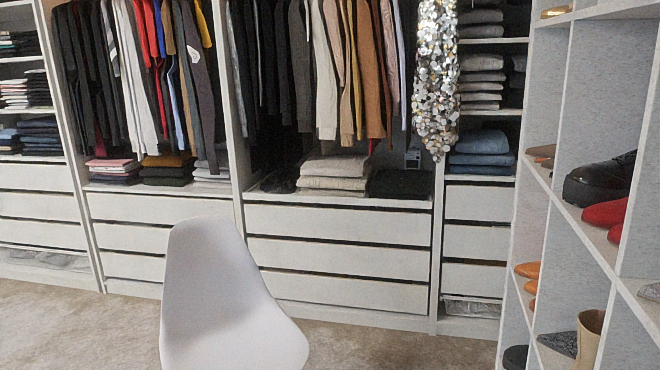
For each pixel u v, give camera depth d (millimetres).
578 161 826
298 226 2097
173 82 2117
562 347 886
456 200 1861
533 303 1039
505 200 1808
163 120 2102
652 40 732
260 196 2098
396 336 2097
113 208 2357
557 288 916
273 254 2185
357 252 2061
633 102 770
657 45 455
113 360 1990
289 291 2233
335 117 1923
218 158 2250
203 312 1558
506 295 1323
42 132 2351
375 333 2126
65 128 2254
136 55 2014
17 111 2310
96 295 2556
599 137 803
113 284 2525
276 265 2202
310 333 2145
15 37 2228
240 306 1611
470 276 1955
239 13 1884
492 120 2240
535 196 1207
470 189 1830
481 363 1889
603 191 730
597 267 880
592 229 674
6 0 2145
